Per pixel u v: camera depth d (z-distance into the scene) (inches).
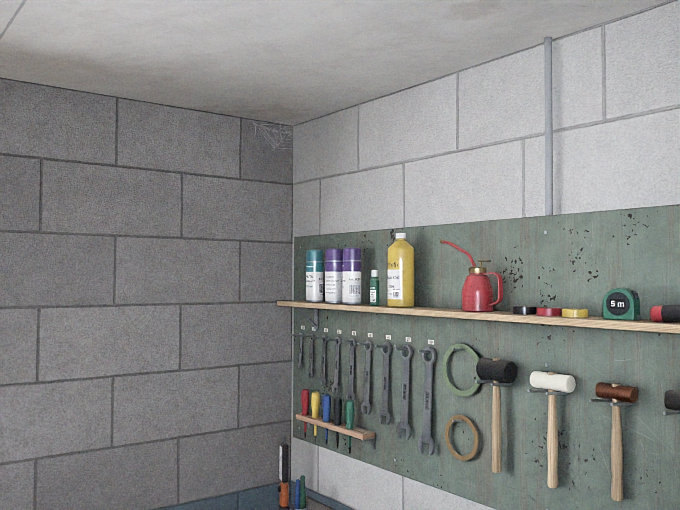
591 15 64.51
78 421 90.17
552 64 71.07
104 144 93.12
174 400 98.40
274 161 109.67
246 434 105.42
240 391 104.95
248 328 106.06
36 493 86.82
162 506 96.93
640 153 62.98
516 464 71.85
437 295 81.94
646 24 62.79
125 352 94.21
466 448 77.61
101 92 92.19
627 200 63.92
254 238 107.09
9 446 85.04
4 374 84.88
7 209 85.53
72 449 89.62
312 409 99.60
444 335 80.84
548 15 64.55
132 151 95.48
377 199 93.90
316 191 106.09
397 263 82.10
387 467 88.68
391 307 82.07
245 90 90.92
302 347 105.62
